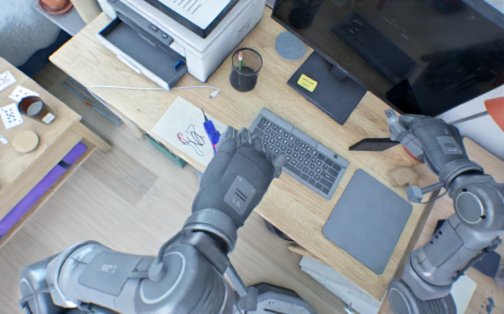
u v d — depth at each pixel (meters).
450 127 0.515
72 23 1.069
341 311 1.333
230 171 0.336
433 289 0.530
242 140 0.382
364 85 0.699
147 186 1.384
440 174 0.472
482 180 0.429
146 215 1.346
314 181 0.707
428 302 0.560
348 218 0.703
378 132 0.787
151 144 1.445
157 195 1.378
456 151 0.476
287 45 0.798
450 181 0.457
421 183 0.729
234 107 0.754
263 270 1.342
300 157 0.721
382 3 0.510
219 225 0.287
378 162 0.761
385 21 0.532
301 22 0.672
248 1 0.674
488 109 0.475
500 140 0.774
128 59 0.714
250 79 0.780
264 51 0.815
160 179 1.402
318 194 0.715
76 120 1.008
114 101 0.718
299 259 1.376
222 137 0.413
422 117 0.542
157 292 0.224
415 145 0.513
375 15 0.536
